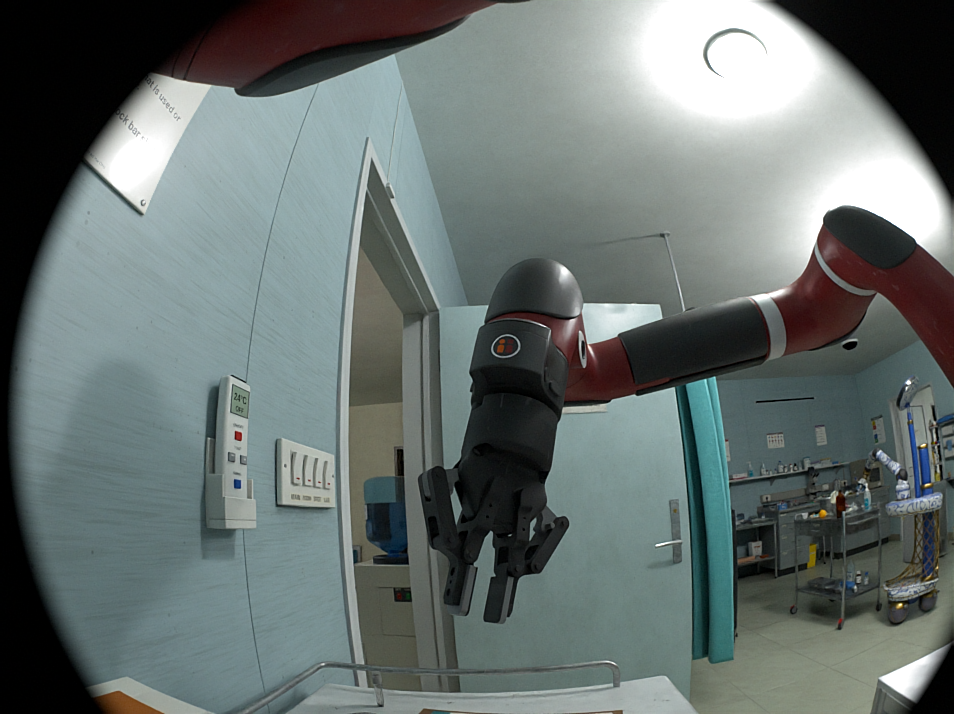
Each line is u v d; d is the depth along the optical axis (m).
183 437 0.367
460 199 2.054
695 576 2.064
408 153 1.411
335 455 0.777
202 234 0.384
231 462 0.420
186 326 0.373
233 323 0.466
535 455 0.348
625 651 1.650
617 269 2.833
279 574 0.529
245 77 0.100
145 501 0.299
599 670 1.629
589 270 2.844
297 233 0.630
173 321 0.350
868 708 1.186
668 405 1.871
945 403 3.491
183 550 0.343
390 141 1.165
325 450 0.735
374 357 4.178
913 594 1.882
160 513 0.318
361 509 5.640
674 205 2.111
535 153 1.746
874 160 1.377
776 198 1.923
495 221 2.267
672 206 2.121
